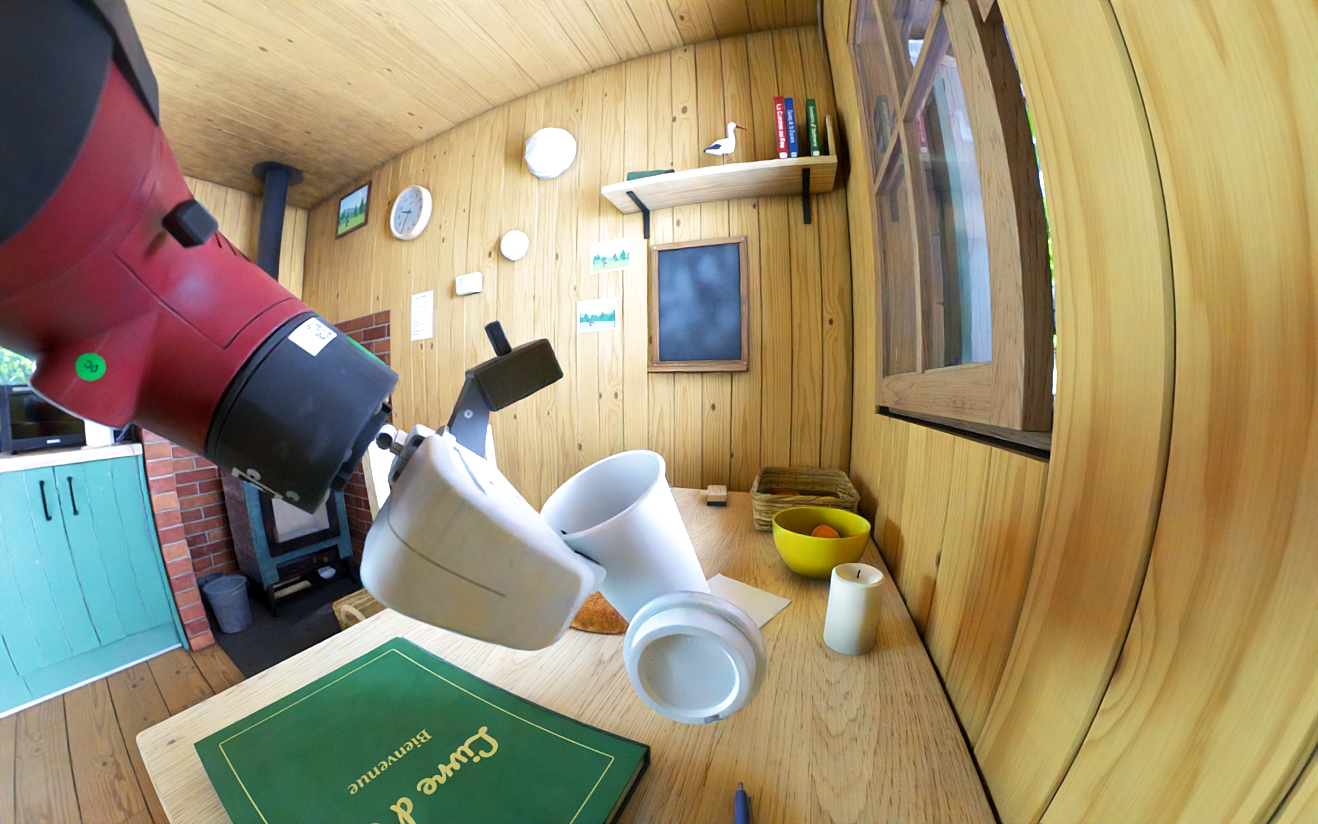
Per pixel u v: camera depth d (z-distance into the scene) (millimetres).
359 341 1729
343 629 1114
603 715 300
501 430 1449
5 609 418
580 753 235
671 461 1238
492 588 115
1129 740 94
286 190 1466
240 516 1323
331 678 270
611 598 241
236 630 1184
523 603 120
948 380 373
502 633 117
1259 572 58
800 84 973
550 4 861
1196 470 89
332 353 134
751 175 939
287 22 673
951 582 332
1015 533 229
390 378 157
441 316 1507
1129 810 79
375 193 1622
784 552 542
